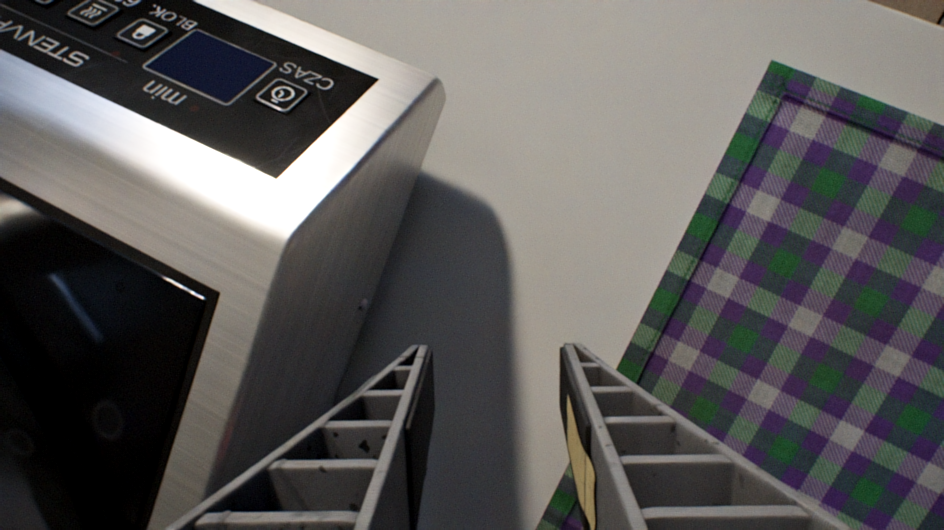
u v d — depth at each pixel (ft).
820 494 0.835
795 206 0.800
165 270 0.675
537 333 0.918
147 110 0.712
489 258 0.924
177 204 0.661
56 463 0.710
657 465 0.341
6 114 0.707
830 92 0.774
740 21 0.798
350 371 1.008
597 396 0.441
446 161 0.923
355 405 0.435
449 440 0.977
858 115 0.769
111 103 0.715
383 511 0.320
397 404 0.444
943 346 0.776
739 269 0.827
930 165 0.756
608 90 0.850
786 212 0.804
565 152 0.876
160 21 0.802
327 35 0.819
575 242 0.887
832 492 0.831
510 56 0.879
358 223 0.750
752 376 0.840
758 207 0.812
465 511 0.985
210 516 0.300
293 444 0.369
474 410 0.960
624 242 0.869
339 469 0.344
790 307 0.817
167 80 0.743
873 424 0.808
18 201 0.713
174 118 0.709
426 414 0.491
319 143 0.709
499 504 0.968
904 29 0.752
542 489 0.946
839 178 0.783
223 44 0.787
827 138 0.781
